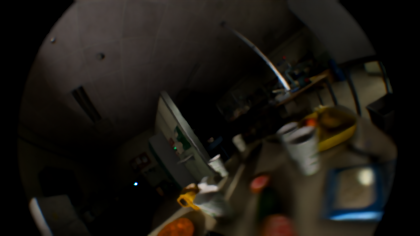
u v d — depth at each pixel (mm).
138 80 1612
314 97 1905
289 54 2835
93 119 1357
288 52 2804
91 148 1840
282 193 185
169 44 1261
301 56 2450
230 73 4121
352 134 80
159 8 489
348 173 53
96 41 351
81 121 1034
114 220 1027
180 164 2534
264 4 665
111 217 1010
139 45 916
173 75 2259
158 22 713
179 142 2048
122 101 1750
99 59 584
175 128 1845
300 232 75
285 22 1239
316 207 87
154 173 3792
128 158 3366
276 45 2831
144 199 2933
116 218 1132
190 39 1383
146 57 1239
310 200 110
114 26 367
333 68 969
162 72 1900
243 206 240
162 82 2242
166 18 707
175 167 2438
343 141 108
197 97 4792
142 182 3384
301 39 1869
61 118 524
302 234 69
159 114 2112
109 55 683
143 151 3827
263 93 5043
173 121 1781
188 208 399
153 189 3303
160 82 2189
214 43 1795
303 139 187
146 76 1678
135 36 721
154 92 2394
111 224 864
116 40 567
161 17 651
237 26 1381
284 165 266
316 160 138
